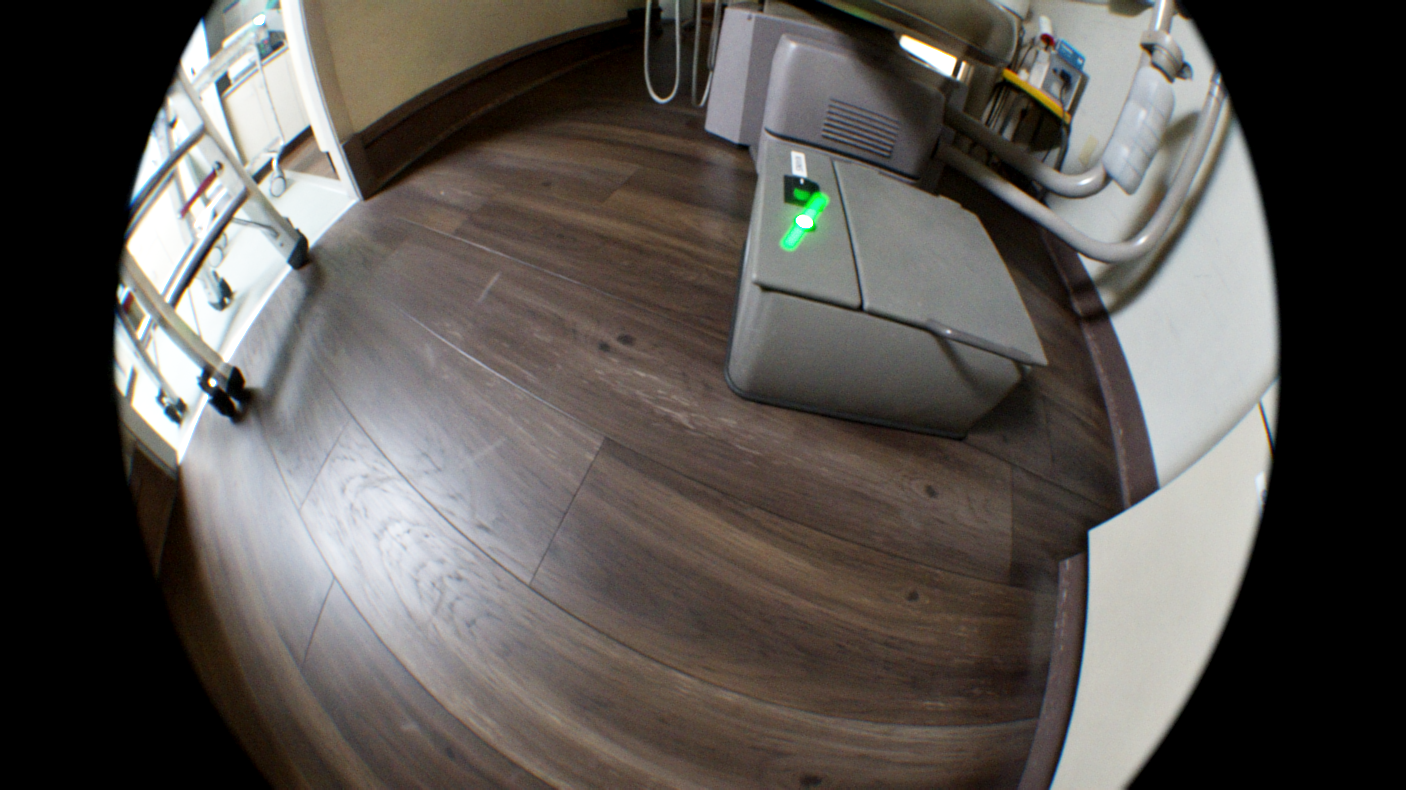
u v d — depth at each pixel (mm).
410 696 196
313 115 633
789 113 588
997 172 1194
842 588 319
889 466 399
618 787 190
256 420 310
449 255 557
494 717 212
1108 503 343
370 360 420
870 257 333
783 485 382
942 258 353
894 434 424
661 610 302
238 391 298
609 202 656
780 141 636
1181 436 214
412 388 404
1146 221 355
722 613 304
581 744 214
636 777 199
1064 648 208
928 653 268
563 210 636
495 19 836
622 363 456
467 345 452
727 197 690
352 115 548
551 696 239
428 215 632
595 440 396
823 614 304
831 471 394
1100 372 523
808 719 240
